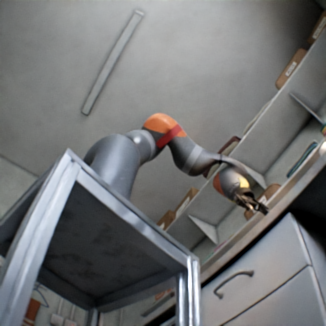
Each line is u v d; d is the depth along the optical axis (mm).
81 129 2396
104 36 1994
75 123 2368
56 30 1960
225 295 763
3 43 1989
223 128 2359
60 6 1861
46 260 695
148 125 1300
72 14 1899
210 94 2213
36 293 1799
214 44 2009
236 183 1211
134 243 583
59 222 615
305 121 1753
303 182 686
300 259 588
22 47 2019
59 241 649
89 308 749
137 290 690
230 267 815
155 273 696
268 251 704
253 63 2067
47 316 1703
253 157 1905
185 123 2346
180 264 616
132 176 864
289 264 611
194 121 2335
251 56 2040
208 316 773
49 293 1865
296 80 1615
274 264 658
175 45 2024
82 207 587
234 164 1267
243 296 694
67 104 2280
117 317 2022
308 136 1700
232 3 1839
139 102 2263
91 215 598
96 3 1861
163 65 2106
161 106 2277
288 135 1811
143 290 677
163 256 602
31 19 1901
